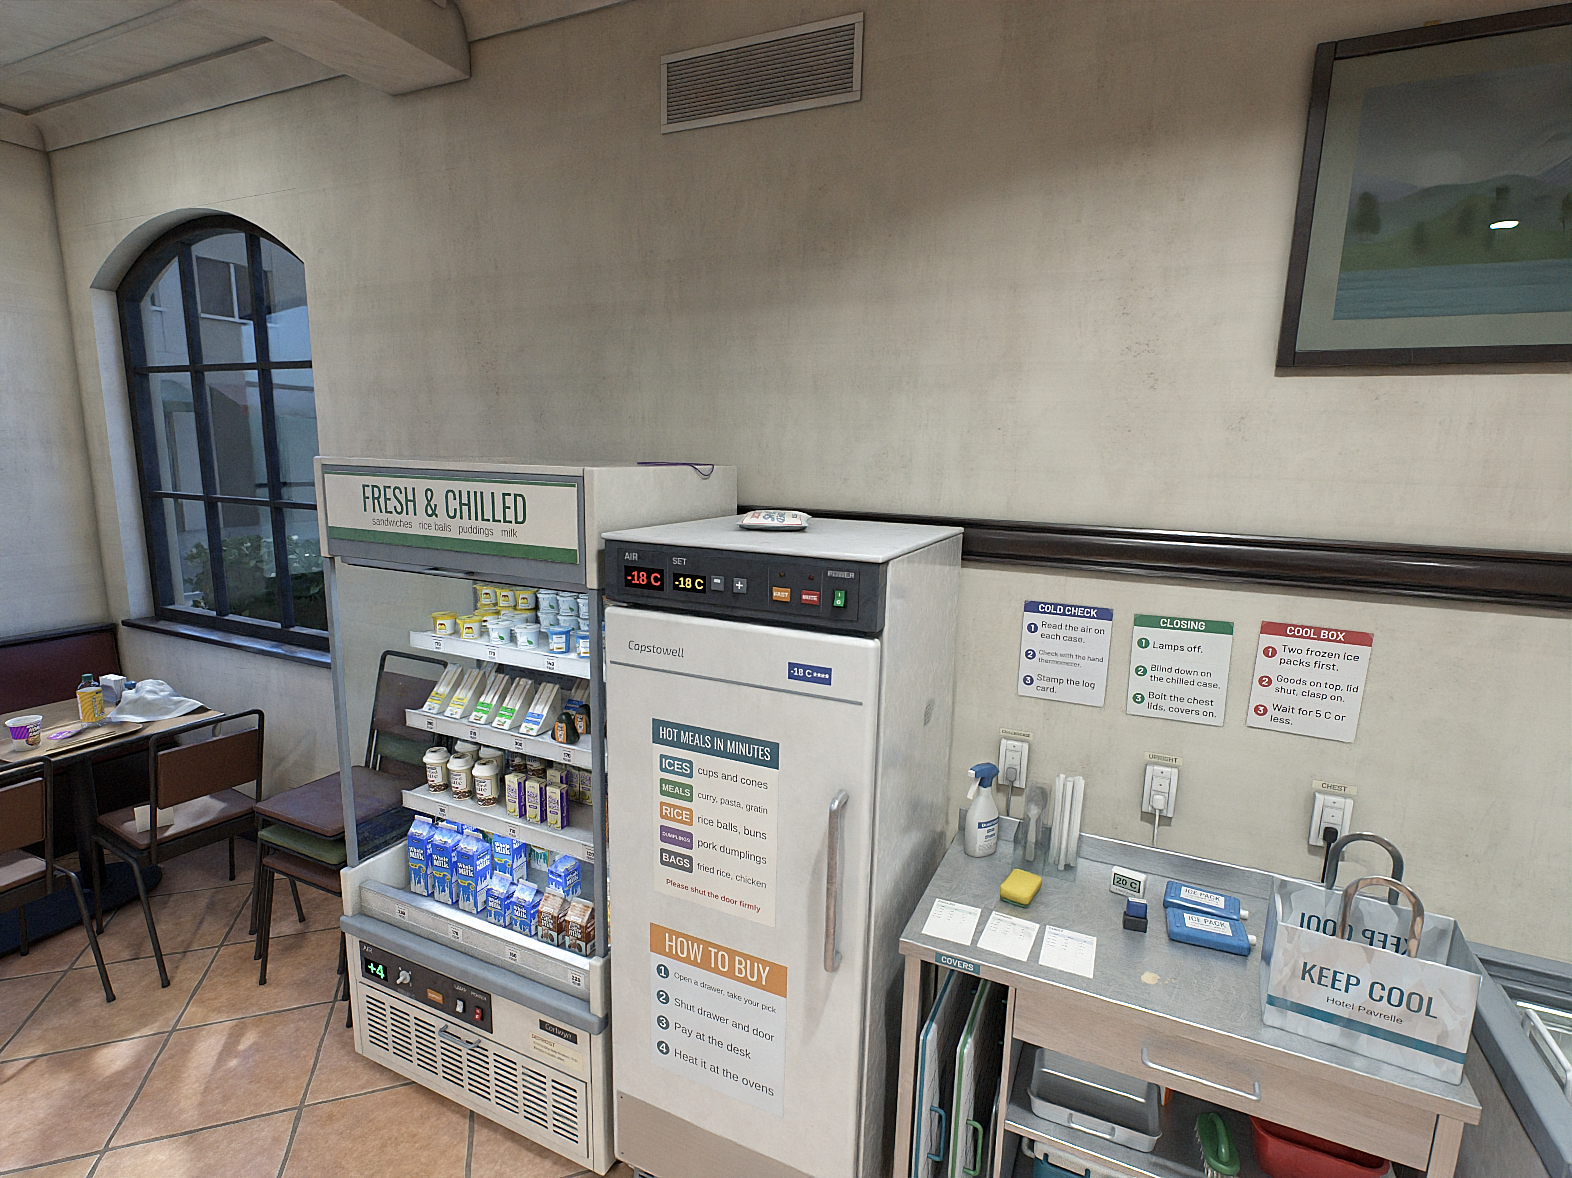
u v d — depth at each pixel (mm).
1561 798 1602
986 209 1899
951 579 1915
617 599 1669
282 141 2889
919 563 1636
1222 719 1844
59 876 2557
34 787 2385
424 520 1899
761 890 1613
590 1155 1967
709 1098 1759
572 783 2331
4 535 3528
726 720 1587
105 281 3572
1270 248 1671
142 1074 2299
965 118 1888
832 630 1524
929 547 1699
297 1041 2439
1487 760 1645
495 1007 2031
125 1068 2319
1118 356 1825
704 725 1612
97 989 2644
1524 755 1617
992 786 2109
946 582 1871
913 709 1707
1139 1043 1460
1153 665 1890
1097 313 1830
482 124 2495
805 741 1517
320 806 2550
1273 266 1674
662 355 2342
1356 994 1322
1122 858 1920
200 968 2761
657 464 2010
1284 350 1666
